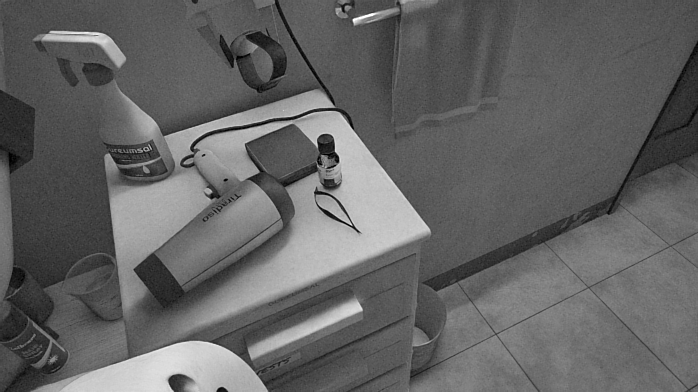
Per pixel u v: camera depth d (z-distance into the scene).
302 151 0.687
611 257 1.706
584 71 1.173
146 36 0.672
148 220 0.635
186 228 0.528
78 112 0.702
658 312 1.545
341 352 0.722
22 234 0.799
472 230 1.473
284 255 0.578
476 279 1.680
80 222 0.832
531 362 1.458
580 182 1.574
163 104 0.752
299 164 0.667
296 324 0.578
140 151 0.644
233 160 0.710
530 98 1.152
